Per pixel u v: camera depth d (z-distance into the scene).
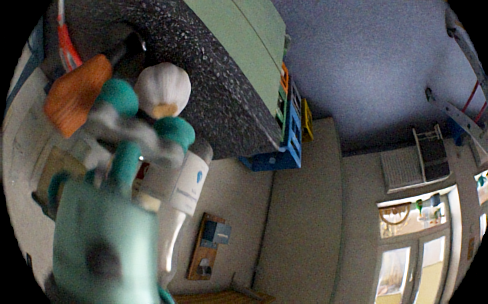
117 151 0.058
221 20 0.136
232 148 0.205
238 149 0.204
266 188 1.082
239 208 0.805
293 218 0.899
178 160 0.085
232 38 0.151
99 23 0.056
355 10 0.428
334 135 1.052
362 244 0.910
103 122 0.053
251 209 0.895
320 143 1.092
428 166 0.657
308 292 0.559
